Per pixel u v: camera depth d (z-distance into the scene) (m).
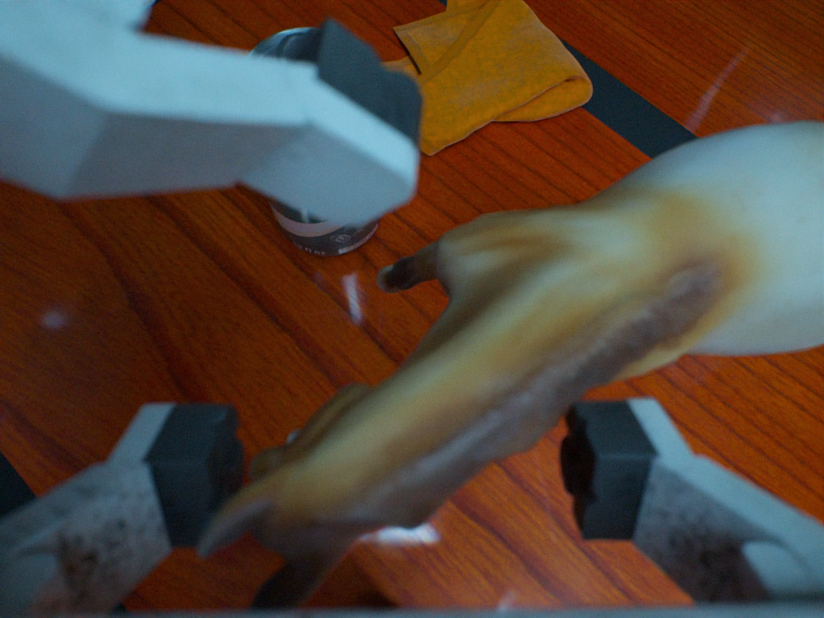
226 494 0.097
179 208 0.367
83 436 0.317
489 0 0.412
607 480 0.090
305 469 0.085
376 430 0.082
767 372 0.343
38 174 0.058
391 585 0.297
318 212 0.081
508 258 0.115
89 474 0.084
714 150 0.120
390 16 0.427
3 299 0.342
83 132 0.051
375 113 0.069
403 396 0.085
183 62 0.053
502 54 0.397
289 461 0.089
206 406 0.099
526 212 0.129
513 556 0.303
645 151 0.393
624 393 0.335
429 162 0.385
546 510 0.312
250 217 0.366
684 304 0.101
